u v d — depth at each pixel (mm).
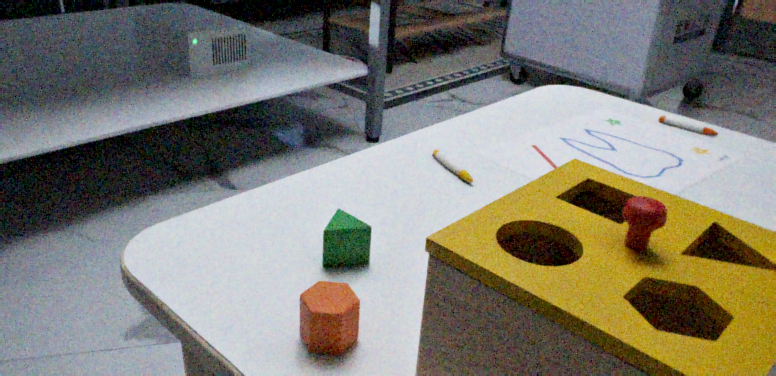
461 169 716
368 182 696
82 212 1577
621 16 2281
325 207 641
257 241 577
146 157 1875
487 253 335
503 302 320
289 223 609
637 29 2253
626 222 374
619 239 356
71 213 1570
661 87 2381
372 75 1968
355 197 664
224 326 472
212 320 477
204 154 1917
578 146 824
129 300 1285
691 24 2361
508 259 331
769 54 3327
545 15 2498
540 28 2530
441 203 663
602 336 285
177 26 1814
